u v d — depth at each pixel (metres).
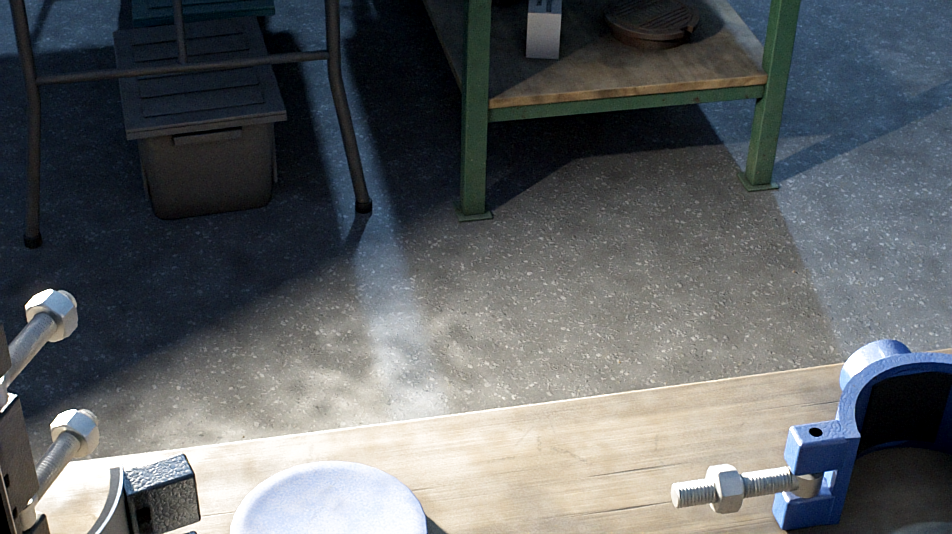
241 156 2.545
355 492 0.921
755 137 2.660
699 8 2.781
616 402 1.012
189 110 2.480
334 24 2.434
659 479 0.951
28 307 0.842
